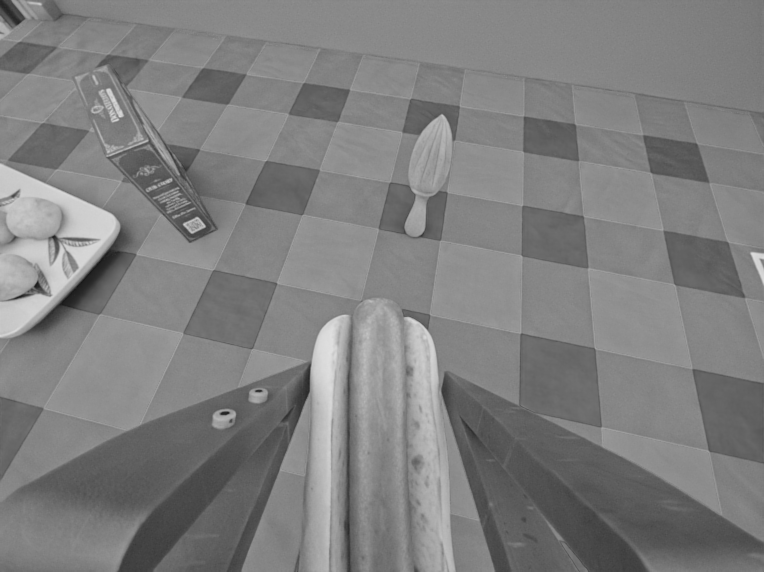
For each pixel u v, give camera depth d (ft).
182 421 0.198
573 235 1.228
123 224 1.228
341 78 1.619
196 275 1.139
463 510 0.851
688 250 1.205
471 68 1.653
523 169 1.369
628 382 0.996
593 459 0.187
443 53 1.617
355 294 1.114
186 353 1.021
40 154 1.379
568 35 1.436
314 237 1.212
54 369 0.995
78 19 1.829
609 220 1.260
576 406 0.965
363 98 1.555
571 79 1.597
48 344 1.028
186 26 1.770
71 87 1.571
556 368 1.013
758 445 0.923
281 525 0.833
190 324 1.062
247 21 1.678
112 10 1.774
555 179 1.347
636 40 1.398
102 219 1.146
